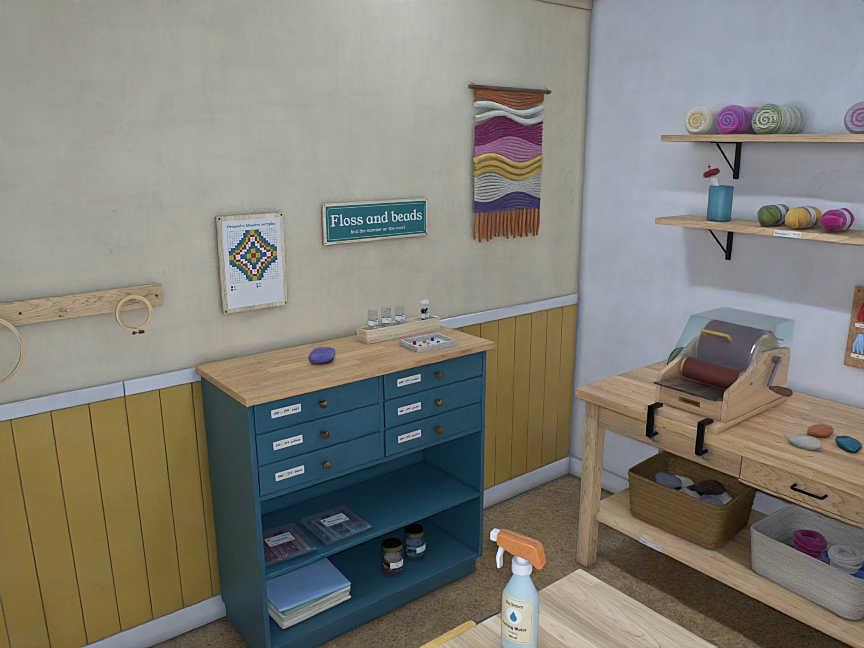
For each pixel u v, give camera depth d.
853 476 2.029
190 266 2.298
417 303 2.925
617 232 3.315
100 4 1.981
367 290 2.755
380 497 2.752
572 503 3.468
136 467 2.305
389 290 2.822
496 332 3.236
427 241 2.894
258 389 2.122
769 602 2.328
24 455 2.081
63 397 2.115
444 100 2.808
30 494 2.112
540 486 3.644
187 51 2.158
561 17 3.120
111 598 2.334
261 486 2.162
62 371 2.112
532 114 3.124
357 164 2.617
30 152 1.946
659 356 3.238
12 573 2.120
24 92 1.908
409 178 2.776
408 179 2.774
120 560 2.330
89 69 1.998
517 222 3.159
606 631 1.265
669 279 3.133
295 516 2.608
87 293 2.091
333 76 2.485
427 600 2.723
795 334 2.723
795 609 2.276
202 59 2.191
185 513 2.446
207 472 2.469
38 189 1.977
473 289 3.106
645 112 3.094
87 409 2.171
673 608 2.665
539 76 3.106
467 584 2.824
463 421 2.656
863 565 2.384
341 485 2.821
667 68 2.975
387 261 2.788
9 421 2.037
